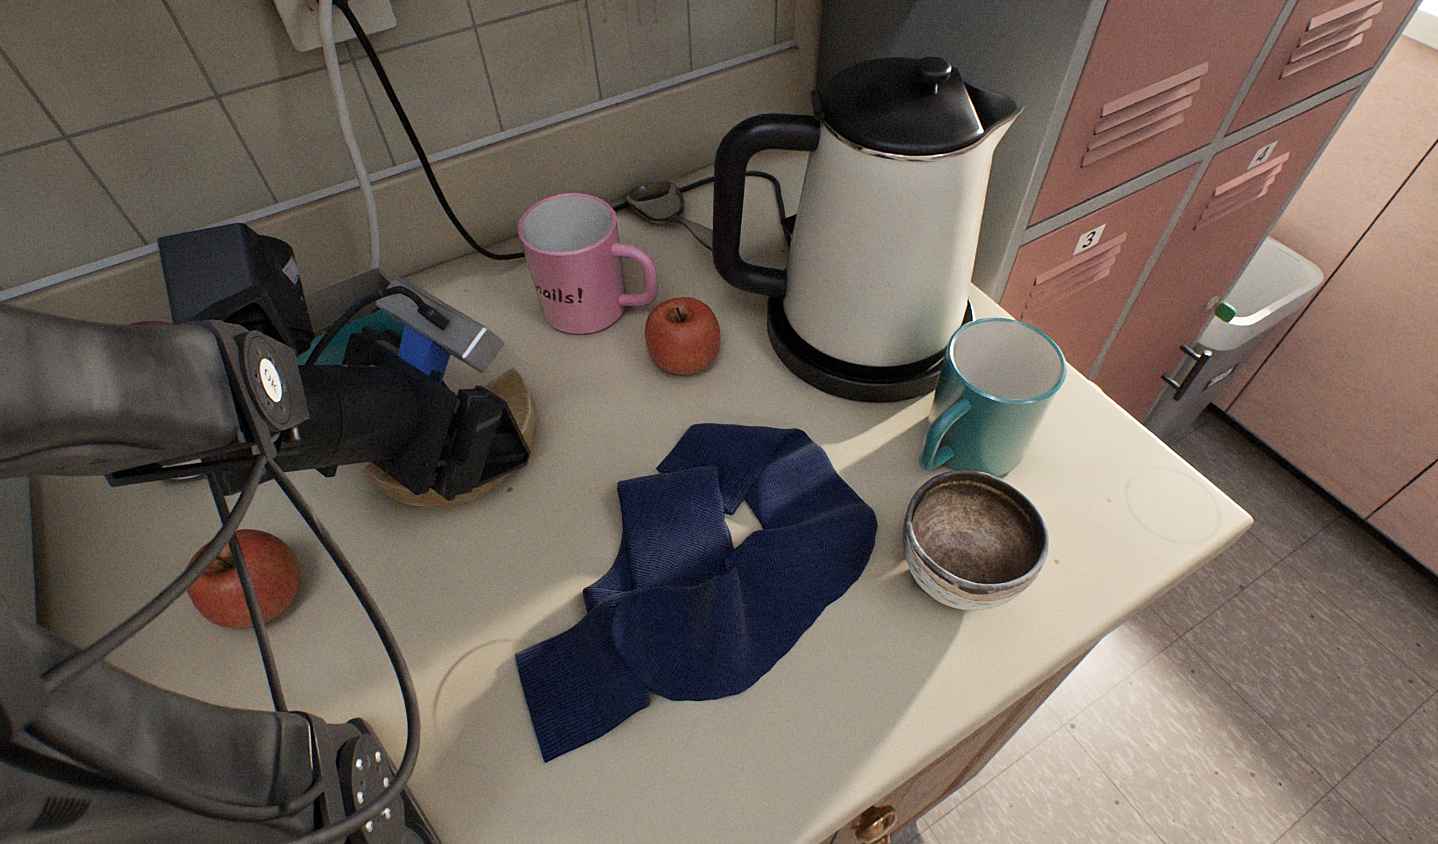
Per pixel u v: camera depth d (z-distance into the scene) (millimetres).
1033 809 1275
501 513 582
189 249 410
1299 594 1503
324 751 322
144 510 588
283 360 389
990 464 577
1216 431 1749
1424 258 1224
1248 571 1534
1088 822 1262
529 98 705
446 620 530
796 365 652
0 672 160
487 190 732
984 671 503
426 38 625
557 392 655
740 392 653
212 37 550
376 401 472
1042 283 811
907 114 507
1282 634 1454
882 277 564
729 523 574
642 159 802
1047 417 632
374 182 677
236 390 336
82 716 196
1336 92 881
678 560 548
